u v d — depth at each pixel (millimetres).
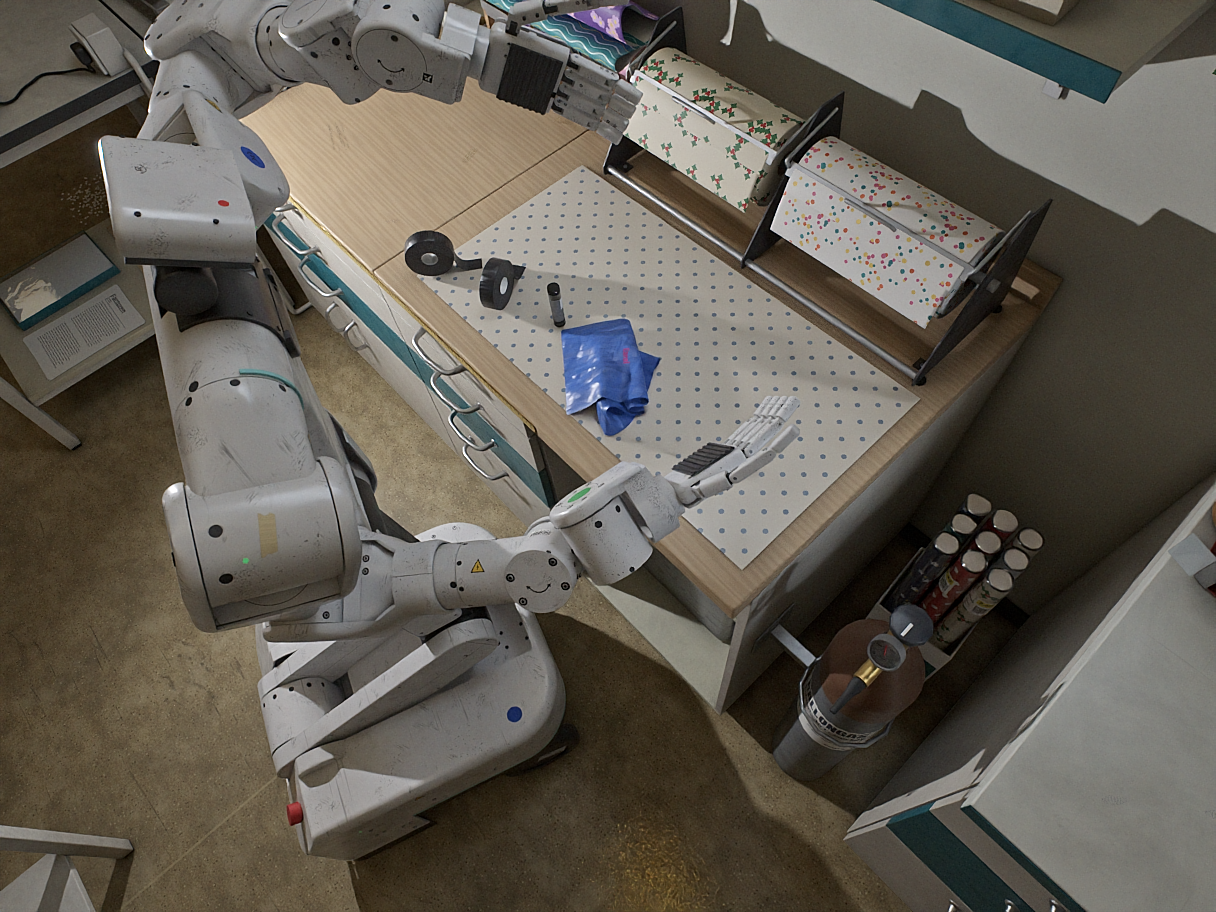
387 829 1533
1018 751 890
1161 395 1186
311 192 1503
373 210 1464
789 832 1680
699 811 1714
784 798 1715
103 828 1786
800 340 1231
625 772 1766
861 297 1271
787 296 1284
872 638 1074
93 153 3074
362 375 2406
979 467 1614
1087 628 1082
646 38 1422
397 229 1433
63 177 3011
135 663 1983
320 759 1443
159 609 2055
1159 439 1238
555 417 1195
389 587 872
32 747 1893
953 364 1191
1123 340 1176
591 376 1197
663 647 1807
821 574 1401
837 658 1119
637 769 1767
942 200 1094
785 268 1315
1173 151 960
